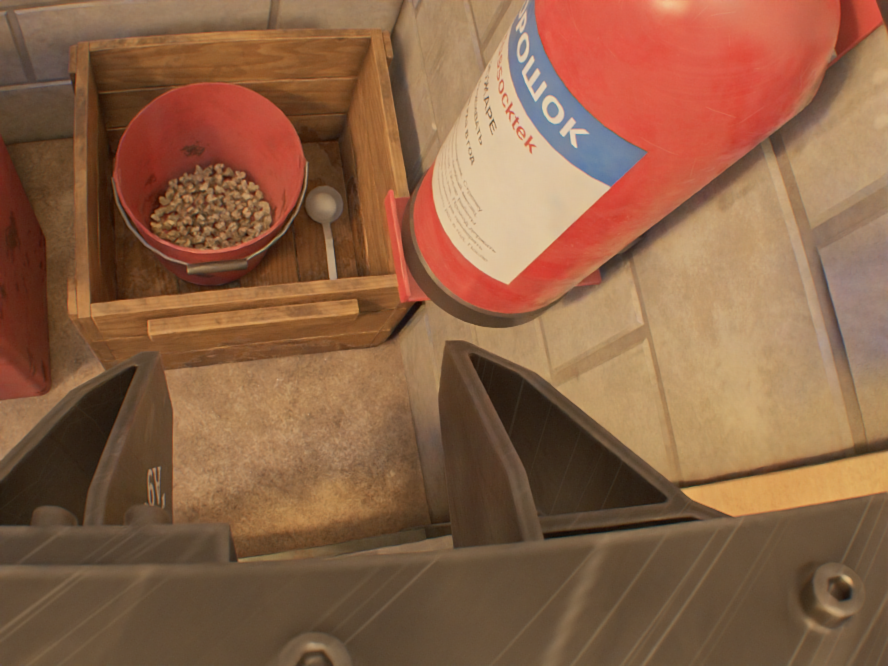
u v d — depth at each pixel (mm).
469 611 51
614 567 55
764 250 478
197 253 1060
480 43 900
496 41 846
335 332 1226
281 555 1079
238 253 1118
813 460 451
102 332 988
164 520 58
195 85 1119
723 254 518
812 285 444
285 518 1268
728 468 536
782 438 478
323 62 1181
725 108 323
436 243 567
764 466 497
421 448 1333
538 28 364
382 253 1200
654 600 53
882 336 392
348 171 1388
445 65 1012
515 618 51
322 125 1379
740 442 520
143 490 96
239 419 1288
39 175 1286
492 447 94
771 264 473
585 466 110
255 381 1313
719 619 52
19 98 1150
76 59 995
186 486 1233
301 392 1332
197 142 1251
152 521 57
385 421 1362
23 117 1206
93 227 1001
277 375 1327
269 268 1347
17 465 90
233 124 1221
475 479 104
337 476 1312
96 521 75
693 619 52
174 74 1118
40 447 94
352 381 1363
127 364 108
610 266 671
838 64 393
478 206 488
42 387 1152
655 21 305
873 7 354
